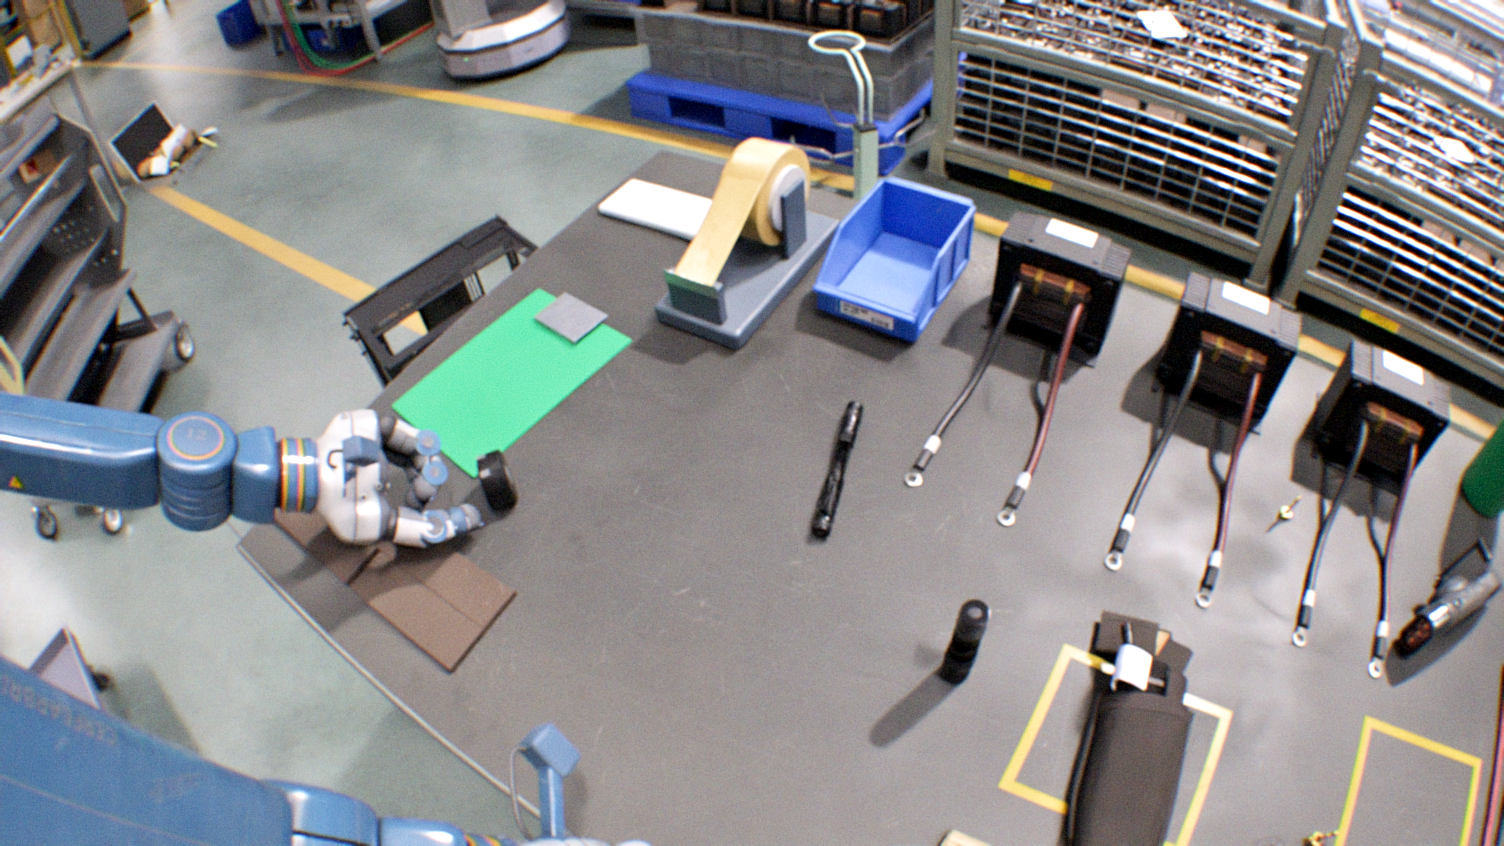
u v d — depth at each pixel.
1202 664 0.530
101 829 0.124
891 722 0.529
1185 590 0.574
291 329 2.121
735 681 0.558
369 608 0.606
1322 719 0.481
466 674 0.567
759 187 0.748
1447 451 0.630
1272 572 0.573
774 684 0.555
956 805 0.485
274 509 0.524
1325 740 0.469
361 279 2.246
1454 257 1.541
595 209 0.958
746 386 0.746
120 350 1.970
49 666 1.208
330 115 3.162
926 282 0.816
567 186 2.468
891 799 0.492
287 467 0.523
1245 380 0.642
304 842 0.221
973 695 0.537
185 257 2.508
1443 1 2.212
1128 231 2.164
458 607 0.598
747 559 0.625
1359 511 0.599
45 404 0.412
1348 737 0.466
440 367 0.787
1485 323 1.569
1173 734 0.463
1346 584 0.554
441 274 1.606
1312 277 1.798
